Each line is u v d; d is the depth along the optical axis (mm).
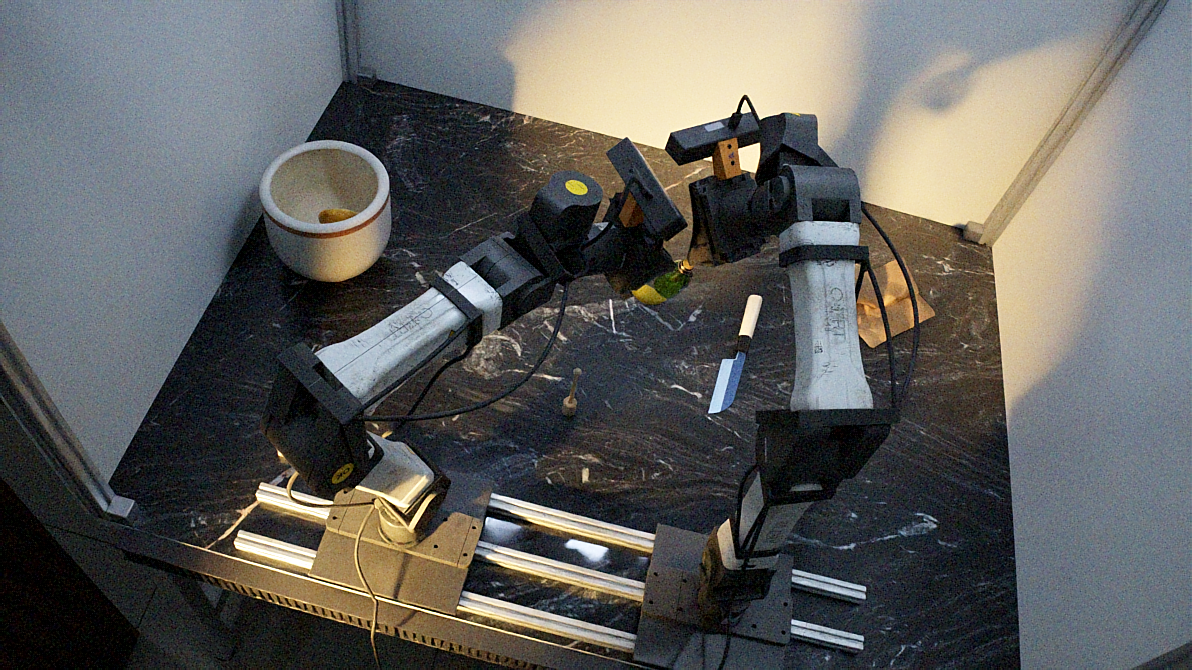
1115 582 1060
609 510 1275
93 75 928
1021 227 1586
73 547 1818
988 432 1447
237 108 1295
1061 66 1398
